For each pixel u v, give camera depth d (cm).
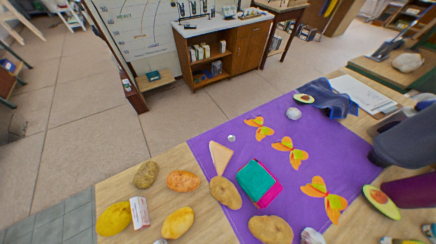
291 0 171.8
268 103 69.2
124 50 156.6
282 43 304.9
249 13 179.5
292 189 45.2
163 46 174.6
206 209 41.7
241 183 43.8
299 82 218.9
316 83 78.3
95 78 222.7
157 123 167.6
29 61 253.6
